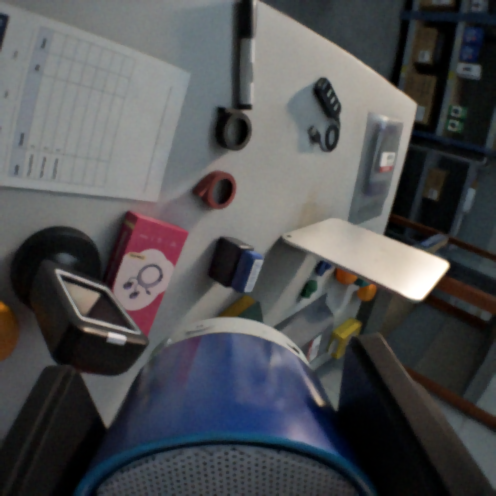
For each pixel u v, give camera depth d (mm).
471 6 1879
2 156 232
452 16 1964
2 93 214
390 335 1194
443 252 1280
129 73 284
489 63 2150
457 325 1342
